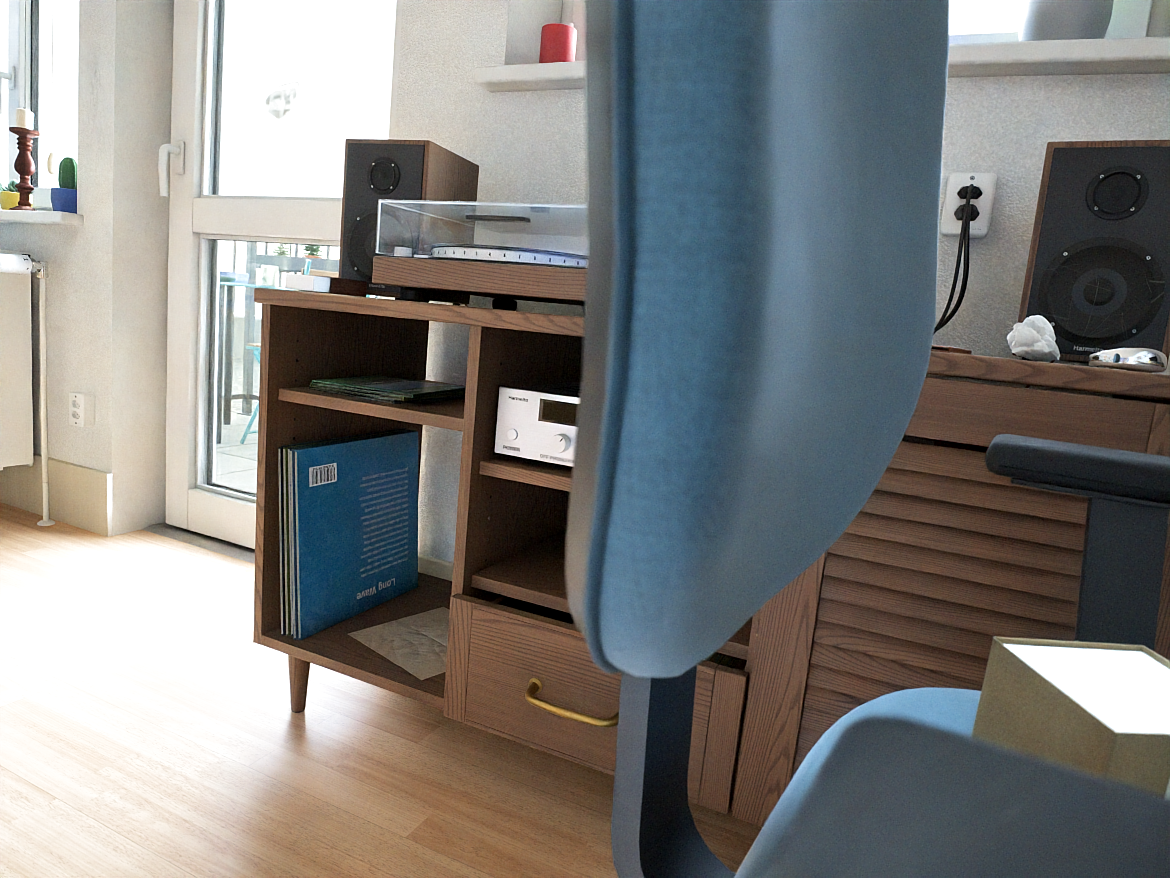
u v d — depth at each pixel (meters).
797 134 0.248
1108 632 0.574
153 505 2.186
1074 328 0.872
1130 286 0.842
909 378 0.514
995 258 1.138
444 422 1.080
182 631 1.557
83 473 2.088
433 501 1.616
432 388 1.242
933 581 0.801
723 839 1.077
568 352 1.267
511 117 1.449
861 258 0.404
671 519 0.214
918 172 0.490
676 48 0.187
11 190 2.185
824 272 0.329
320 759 1.174
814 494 0.412
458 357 1.553
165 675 1.376
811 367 0.328
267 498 1.219
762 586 0.372
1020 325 0.826
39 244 2.093
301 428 1.264
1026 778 0.114
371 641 1.264
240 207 1.943
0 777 1.050
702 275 0.192
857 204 0.393
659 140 0.191
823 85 0.316
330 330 1.291
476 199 1.386
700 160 0.188
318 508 1.257
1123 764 0.341
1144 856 0.097
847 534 0.837
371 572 1.392
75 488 2.111
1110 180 0.842
